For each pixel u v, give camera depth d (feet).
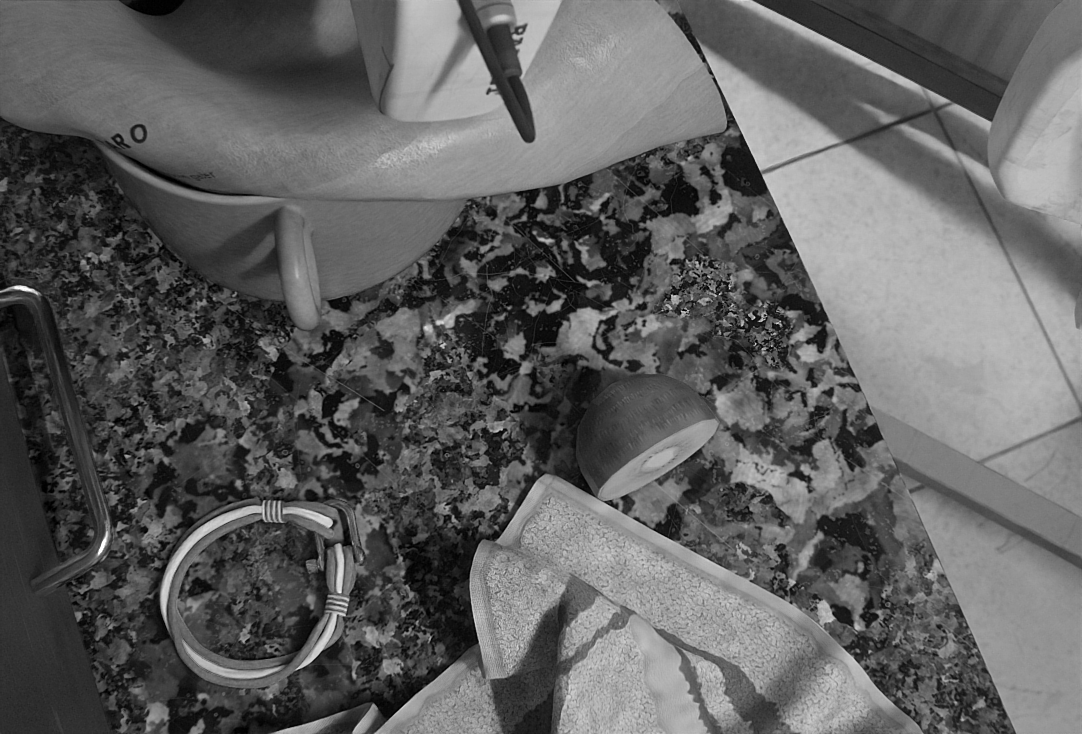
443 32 1.590
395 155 1.906
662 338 2.460
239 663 2.315
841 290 5.525
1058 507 4.873
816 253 5.560
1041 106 1.935
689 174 2.530
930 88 2.975
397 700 2.315
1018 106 1.983
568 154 2.003
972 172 5.642
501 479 2.402
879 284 5.531
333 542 2.376
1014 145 1.975
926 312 5.506
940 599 2.357
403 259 2.296
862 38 2.946
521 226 2.507
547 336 2.460
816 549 2.376
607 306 2.473
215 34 2.139
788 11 2.997
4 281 2.481
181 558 2.347
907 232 5.581
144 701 2.311
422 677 2.325
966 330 5.489
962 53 2.832
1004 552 5.288
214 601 2.351
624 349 2.456
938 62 2.871
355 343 2.456
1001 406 5.420
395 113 1.684
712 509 2.392
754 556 2.373
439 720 2.272
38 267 2.487
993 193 5.621
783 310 2.473
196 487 2.396
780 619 2.326
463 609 2.351
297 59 2.108
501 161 1.956
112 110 1.885
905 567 2.369
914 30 2.843
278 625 2.343
